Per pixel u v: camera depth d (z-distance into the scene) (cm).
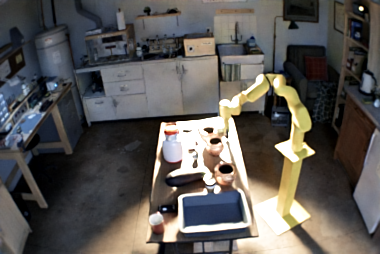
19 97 278.7
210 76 357.6
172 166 196.6
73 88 382.3
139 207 263.2
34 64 356.1
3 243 177.3
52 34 326.3
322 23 371.4
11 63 289.7
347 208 233.6
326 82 370.7
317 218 230.9
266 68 415.1
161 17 373.3
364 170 218.7
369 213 202.4
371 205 200.5
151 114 387.3
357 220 218.3
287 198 224.9
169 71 353.6
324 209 238.4
